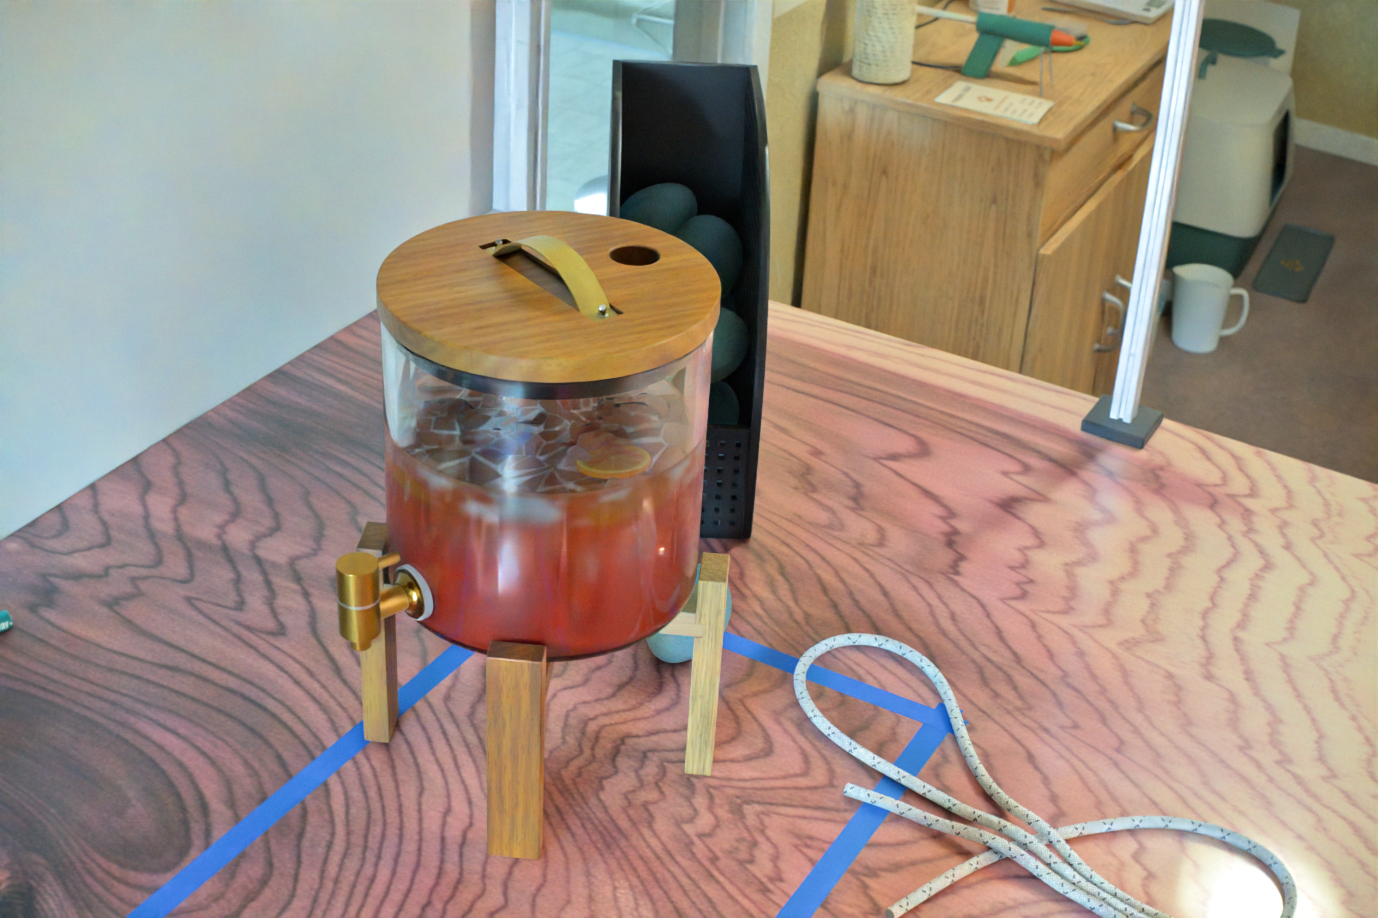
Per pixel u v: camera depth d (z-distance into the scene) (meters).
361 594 1.147
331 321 1.823
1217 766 1.334
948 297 2.926
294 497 1.586
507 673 1.158
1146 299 1.670
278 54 1.635
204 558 1.504
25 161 1.412
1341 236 4.471
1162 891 1.222
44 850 1.207
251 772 1.289
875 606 1.489
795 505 1.609
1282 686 1.417
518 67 1.918
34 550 1.500
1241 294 4.153
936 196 2.863
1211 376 3.813
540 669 1.154
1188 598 1.514
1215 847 1.259
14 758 1.283
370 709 1.310
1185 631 1.475
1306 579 1.543
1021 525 1.597
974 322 2.922
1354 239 4.461
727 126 1.654
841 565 1.536
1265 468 1.694
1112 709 1.388
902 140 2.851
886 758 1.333
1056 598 1.508
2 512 1.502
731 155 1.667
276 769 1.293
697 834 1.259
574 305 1.135
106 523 1.539
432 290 1.136
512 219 1.227
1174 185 1.625
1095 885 1.218
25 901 1.165
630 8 5.242
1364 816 1.287
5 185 1.401
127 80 1.483
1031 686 1.409
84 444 1.567
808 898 1.210
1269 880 1.231
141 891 1.182
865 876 1.229
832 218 2.967
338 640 1.422
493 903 1.194
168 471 1.611
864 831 1.267
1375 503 1.651
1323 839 1.266
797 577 1.519
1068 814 1.287
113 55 1.460
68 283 1.494
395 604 1.175
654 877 1.222
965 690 1.402
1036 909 1.206
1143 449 1.714
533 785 1.199
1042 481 1.659
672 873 1.226
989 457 1.690
